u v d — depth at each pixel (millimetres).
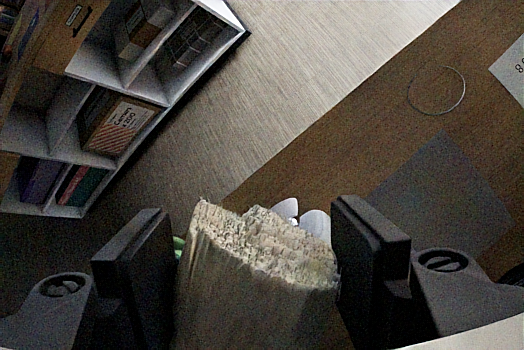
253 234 94
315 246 97
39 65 1109
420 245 293
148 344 65
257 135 1530
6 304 3561
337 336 324
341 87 1333
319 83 1389
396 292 57
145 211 92
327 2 1407
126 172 2047
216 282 72
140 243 71
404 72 318
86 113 1731
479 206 266
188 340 80
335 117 355
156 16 1303
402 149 313
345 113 350
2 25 2508
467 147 278
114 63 1553
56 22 1007
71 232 2414
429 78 303
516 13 251
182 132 1799
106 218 2128
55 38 1058
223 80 1684
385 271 61
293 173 375
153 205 1865
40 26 1032
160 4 1273
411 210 302
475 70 277
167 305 84
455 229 276
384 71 330
